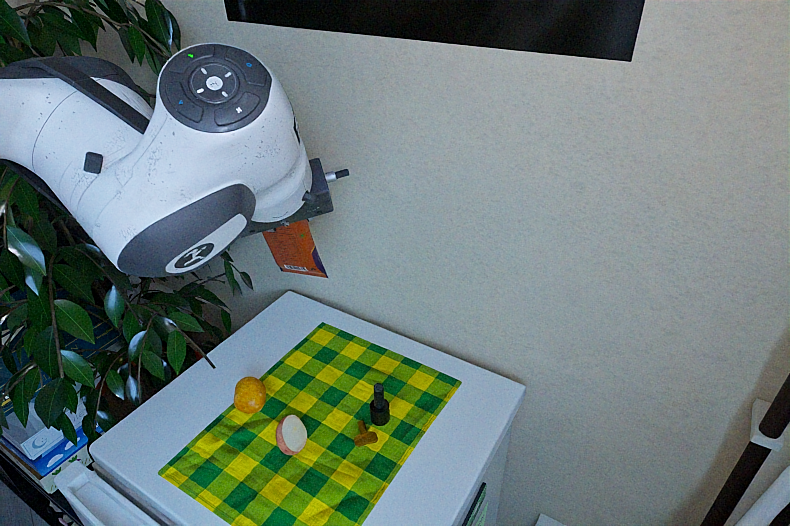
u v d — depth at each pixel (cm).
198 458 70.7
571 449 86.7
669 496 80.3
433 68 65.9
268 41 78.0
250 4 76.0
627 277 65.9
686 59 51.1
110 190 34.7
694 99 52.4
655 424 75.0
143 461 70.6
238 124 33.0
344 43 71.1
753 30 47.3
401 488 66.5
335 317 95.0
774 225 54.2
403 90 69.8
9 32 61.1
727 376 65.3
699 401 69.2
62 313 68.1
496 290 78.4
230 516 63.8
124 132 36.0
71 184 35.4
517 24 57.5
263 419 75.9
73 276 72.8
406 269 86.4
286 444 68.3
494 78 62.3
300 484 67.2
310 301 99.1
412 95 69.5
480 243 75.6
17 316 107.0
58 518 140.5
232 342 90.0
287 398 79.2
